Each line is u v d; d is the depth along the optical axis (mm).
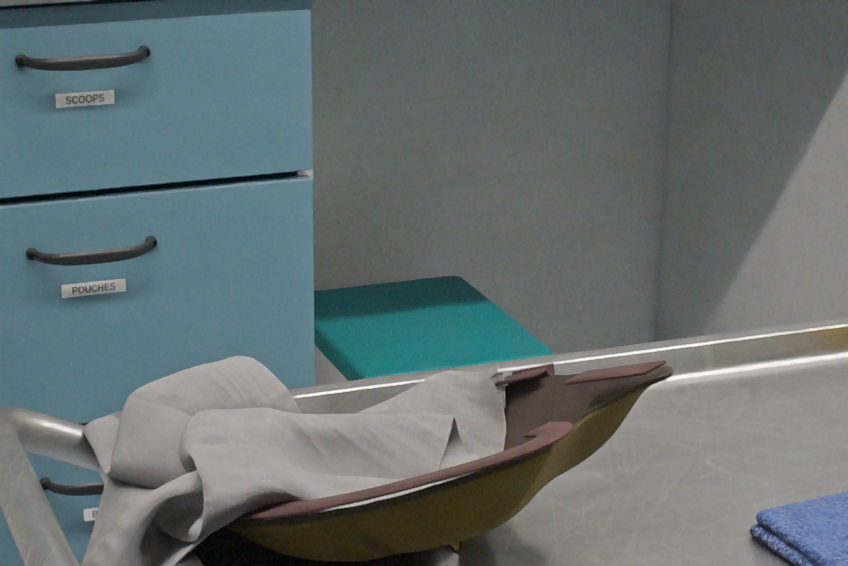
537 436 924
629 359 1230
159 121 2155
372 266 2949
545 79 2957
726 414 1190
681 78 2988
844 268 2624
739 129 2843
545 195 3013
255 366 1155
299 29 2179
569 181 3021
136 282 2200
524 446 912
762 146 2788
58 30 2088
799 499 1080
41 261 2134
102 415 2233
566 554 1017
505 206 2996
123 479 1034
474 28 2893
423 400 1101
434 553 1017
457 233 2981
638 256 3101
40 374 2193
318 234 2904
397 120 2894
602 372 1021
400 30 2855
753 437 1159
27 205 2133
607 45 2975
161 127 2158
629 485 1095
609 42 2975
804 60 2662
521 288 3046
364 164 2896
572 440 978
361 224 2923
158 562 966
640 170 3057
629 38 2985
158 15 2121
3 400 2187
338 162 2881
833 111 2609
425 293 2781
